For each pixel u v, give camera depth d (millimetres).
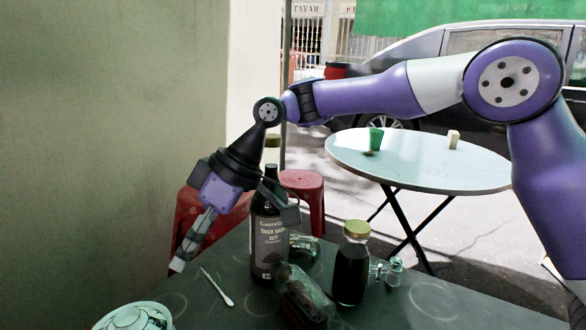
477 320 511
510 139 246
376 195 2579
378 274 567
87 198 1017
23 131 830
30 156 855
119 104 1043
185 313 492
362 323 492
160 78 1166
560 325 514
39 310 967
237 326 474
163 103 1201
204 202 351
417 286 577
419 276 603
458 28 2830
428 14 5059
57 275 990
